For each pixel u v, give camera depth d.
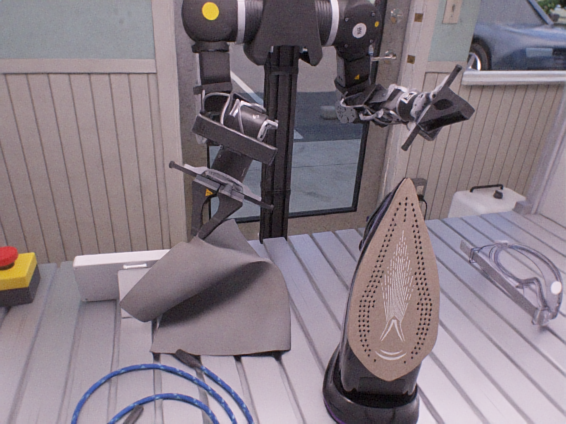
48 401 0.513
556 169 0.994
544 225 0.990
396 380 0.482
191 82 1.597
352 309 0.447
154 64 1.456
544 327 0.684
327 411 0.517
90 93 1.446
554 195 1.005
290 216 2.000
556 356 0.619
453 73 0.752
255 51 0.830
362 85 0.992
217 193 0.655
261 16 0.810
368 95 0.906
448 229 0.950
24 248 1.619
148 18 1.395
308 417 0.510
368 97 0.884
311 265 0.798
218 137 0.602
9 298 0.654
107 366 0.565
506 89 1.934
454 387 0.575
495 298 0.734
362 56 0.940
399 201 0.428
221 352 0.593
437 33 1.714
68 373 0.560
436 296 0.444
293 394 0.547
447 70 1.794
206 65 0.816
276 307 0.630
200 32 0.795
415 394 0.504
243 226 1.946
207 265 0.617
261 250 0.837
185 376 0.551
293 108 0.927
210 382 0.549
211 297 0.672
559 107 0.941
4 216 1.545
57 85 1.406
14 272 0.651
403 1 1.693
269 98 0.904
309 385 0.552
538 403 0.544
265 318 0.622
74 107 1.452
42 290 0.698
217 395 0.525
